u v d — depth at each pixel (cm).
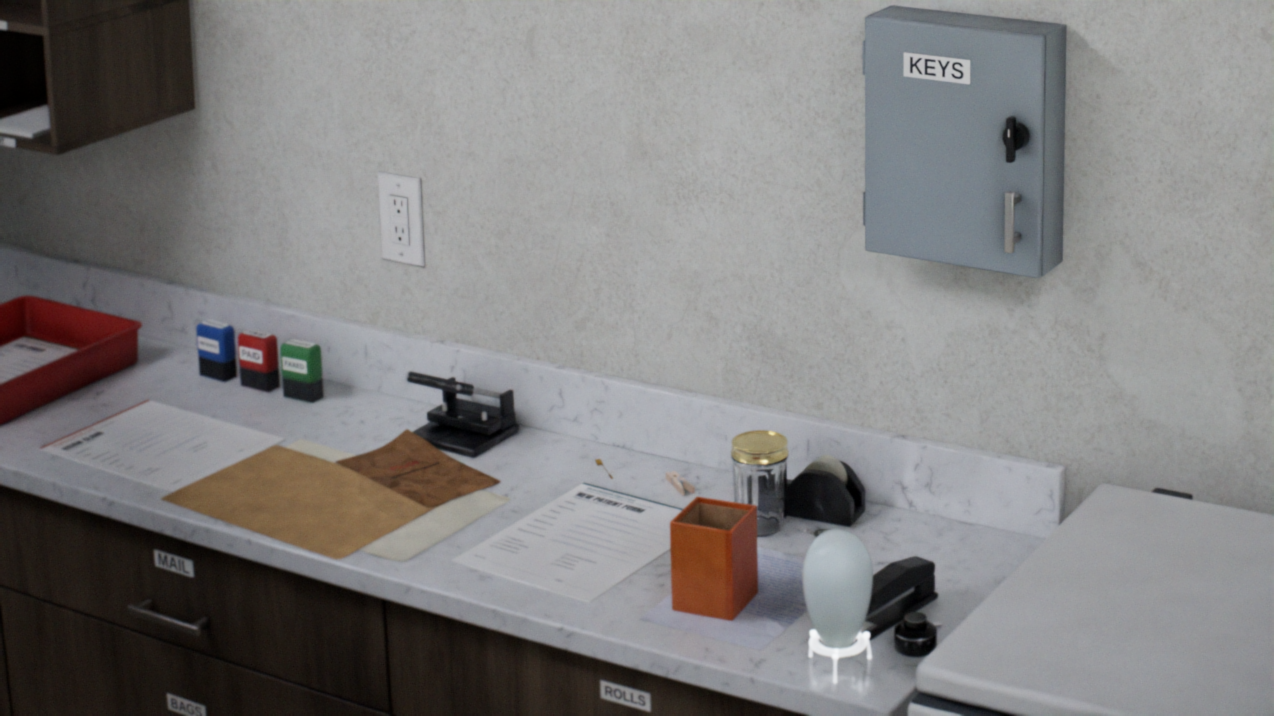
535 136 326.8
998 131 285.0
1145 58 283.0
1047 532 297.4
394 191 339.6
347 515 302.8
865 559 261.0
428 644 287.5
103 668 317.2
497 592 282.6
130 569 310.8
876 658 267.0
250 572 300.0
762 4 306.3
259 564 298.9
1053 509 296.5
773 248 311.8
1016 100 283.2
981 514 301.5
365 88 339.6
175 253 363.5
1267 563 261.8
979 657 241.1
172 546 306.1
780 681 261.6
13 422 331.6
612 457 323.1
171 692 311.4
